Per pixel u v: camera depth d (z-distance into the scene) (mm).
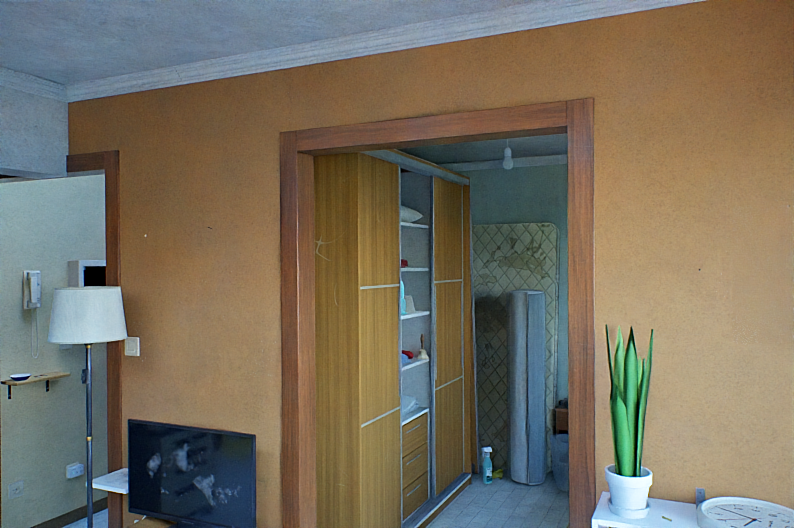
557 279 4939
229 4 2068
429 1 2053
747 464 1878
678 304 1950
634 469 1843
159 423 2560
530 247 4971
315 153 2560
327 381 3133
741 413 1883
